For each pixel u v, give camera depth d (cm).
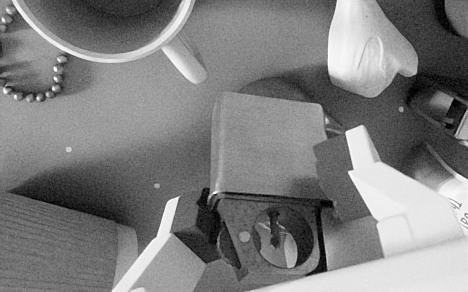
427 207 7.1
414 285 5.5
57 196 30.8
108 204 32.0
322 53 29.0
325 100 31.0
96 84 26.9
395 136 34.1
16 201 26.1
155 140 29.9
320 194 11.2
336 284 6.3
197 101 29.0
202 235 11.2
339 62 26.7
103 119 28.3
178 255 11.3
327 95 30.8
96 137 28.9
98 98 27.5
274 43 27.9
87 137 28.8
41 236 25.1
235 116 12.1
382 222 7.4
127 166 30.6
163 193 32.5
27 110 26.9
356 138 9.7
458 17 26.4
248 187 10.8
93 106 27.7
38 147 28.4
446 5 27.0
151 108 28.6
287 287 6.8
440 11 27.9
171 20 18.0
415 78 31.5
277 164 11.5
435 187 31.5
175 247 11.2
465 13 25.5
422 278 5.5
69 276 25.3
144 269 10.5
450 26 28.1
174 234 11.2
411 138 34.6
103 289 26.5
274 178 11.2
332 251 10.4
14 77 25.7
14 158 28.5
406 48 27.2
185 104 28.9
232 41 27.2
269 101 12.7
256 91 26.9
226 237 10.6
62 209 28.4
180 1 18.2
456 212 30.2
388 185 8.1
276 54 28.3
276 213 11.3
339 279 6.3
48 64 25.7
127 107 28.2
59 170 29.7
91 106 27.7
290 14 27.1
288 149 11.9
